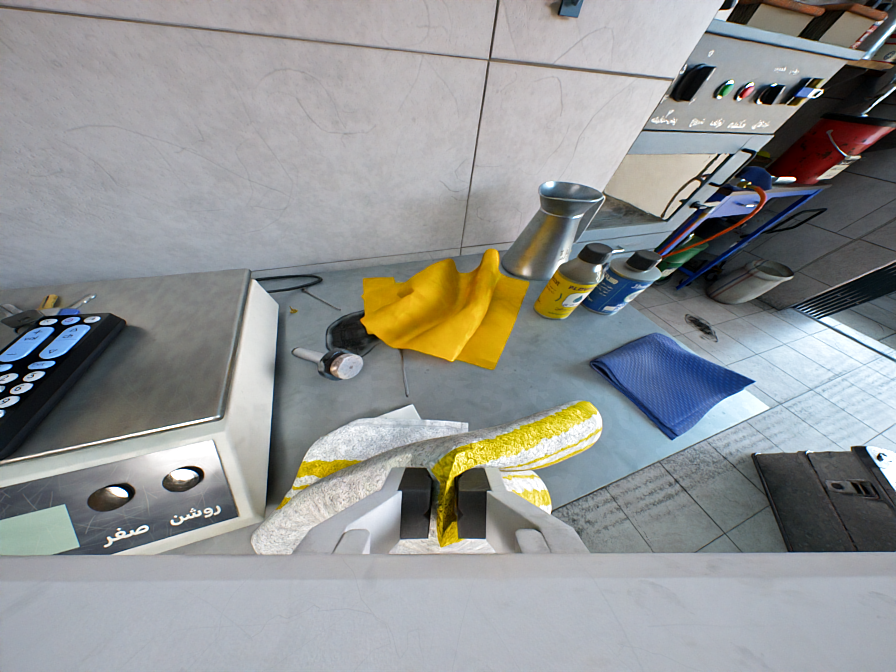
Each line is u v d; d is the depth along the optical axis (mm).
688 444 287
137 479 180
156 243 331
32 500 166
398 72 260
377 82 262
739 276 1640
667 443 286
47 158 238
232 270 299
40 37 186
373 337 359
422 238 460
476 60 271
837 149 1004
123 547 176
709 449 1069
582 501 905
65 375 186
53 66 198
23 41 185
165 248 340
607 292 389
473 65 274
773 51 486
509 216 478
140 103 227
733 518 904
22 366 181
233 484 194
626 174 1032
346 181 336
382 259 475
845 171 1355
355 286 433
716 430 301
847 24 499
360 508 64
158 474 183
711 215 1081
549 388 324
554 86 314
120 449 181
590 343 383
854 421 1214
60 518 169
